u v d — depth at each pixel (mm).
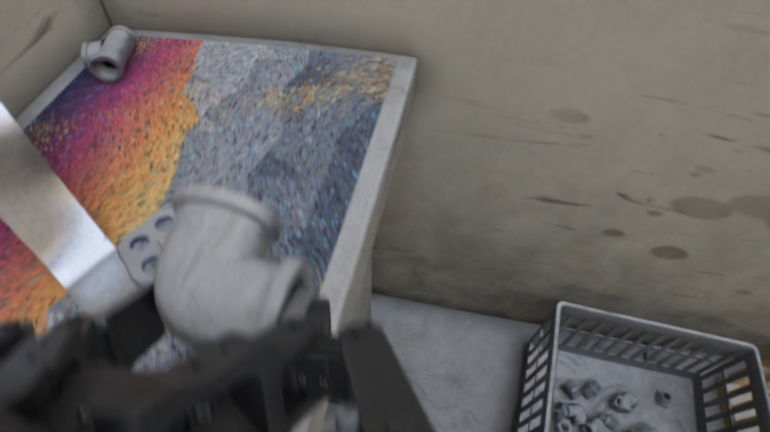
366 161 401
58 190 312
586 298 827
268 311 141
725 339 722
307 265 169
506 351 924
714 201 558
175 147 411
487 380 887
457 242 777
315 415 283
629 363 888
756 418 735
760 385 673
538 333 857
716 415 762
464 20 455
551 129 540
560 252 732
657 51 422
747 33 381
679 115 473
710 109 455
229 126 428
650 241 656
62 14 480
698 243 632
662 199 582
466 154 610
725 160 502
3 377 75
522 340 939
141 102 453
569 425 799
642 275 729
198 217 158
